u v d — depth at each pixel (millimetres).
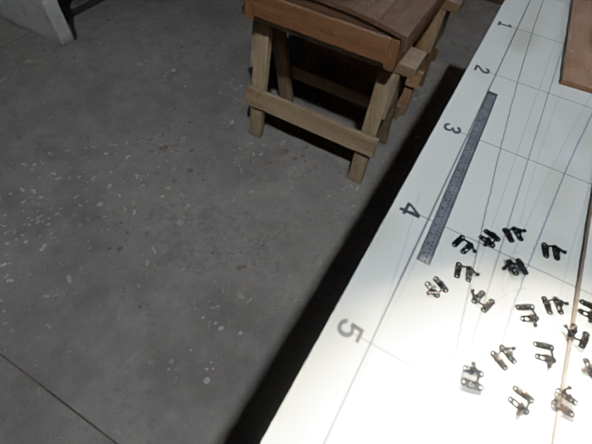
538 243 788
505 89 1082
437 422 588
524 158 928
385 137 2023
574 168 918
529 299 715
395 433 576
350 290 705
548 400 615
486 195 854
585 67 1136
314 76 1970
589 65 1144
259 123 1994
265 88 1870
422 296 706
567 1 1410
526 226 811
